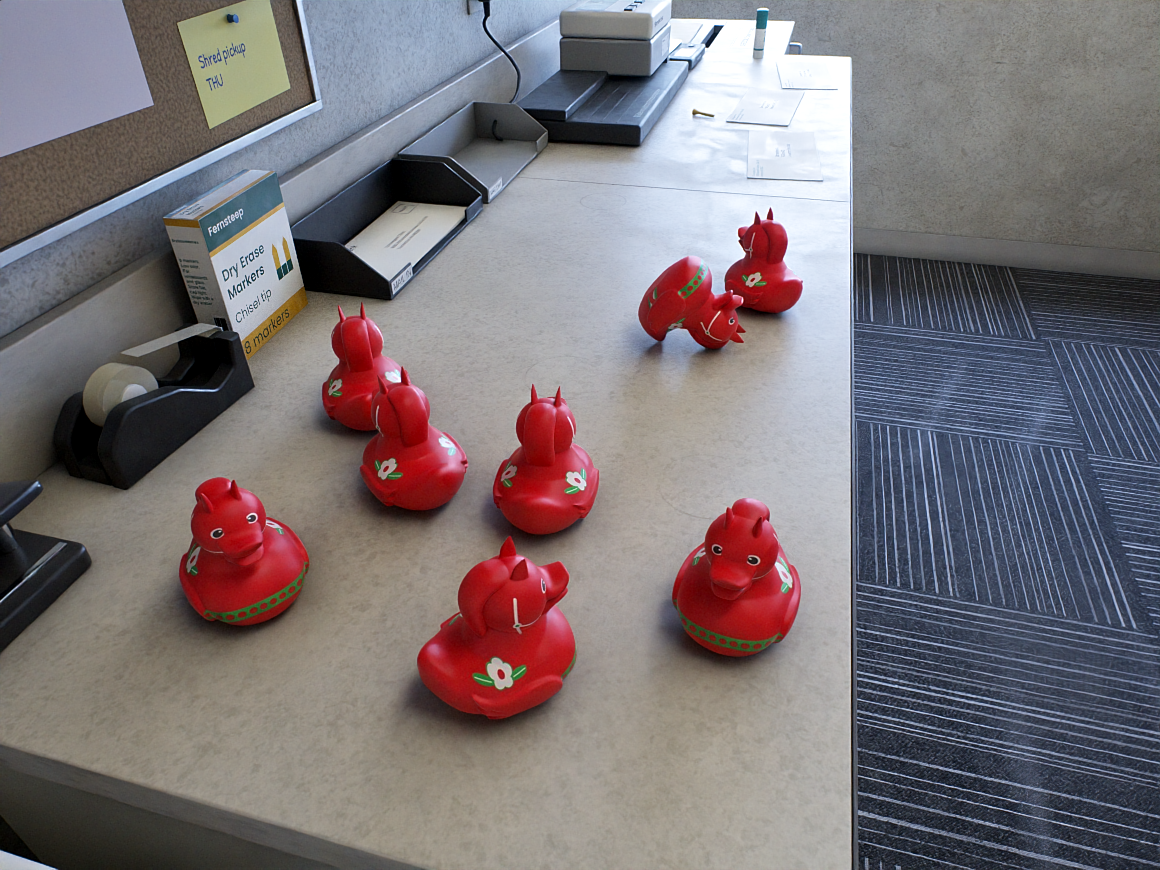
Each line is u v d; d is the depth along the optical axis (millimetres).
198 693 446
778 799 390
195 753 416
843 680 445
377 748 416
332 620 487
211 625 485
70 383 622
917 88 2723
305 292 826
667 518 556
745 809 386
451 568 521
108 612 495
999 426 2161
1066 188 2777
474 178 1046
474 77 1276
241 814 390
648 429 642
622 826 381
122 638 478
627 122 1244
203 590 464
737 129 1324
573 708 434
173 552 537
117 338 660
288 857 427
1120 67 2536
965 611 1642
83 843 510
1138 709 1450
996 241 2937
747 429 639
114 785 413
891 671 1526
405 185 1052
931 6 2577
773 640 444
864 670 1529
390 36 1047
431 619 486
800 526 547
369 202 997
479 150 1238
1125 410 2211
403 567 522
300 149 895
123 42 632
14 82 551
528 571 404
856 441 2118
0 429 570
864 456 2066
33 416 594
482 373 716
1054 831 1274
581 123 1251
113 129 636
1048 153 2730
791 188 1090
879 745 1401
